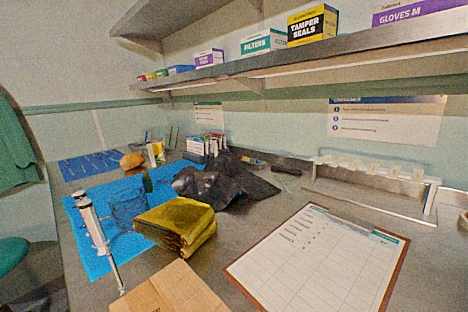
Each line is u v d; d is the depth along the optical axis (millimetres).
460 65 470
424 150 558
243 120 1028
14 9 985
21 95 1051
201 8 907
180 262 377
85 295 330
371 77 597
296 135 833
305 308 284
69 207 616
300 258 368
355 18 585
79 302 319
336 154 737
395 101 570
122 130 1428
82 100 1237
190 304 300
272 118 895
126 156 886
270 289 315
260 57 549
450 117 505
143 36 1252
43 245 1223
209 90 1155
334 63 463
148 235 405
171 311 292
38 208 1177
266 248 397
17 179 1040
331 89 679
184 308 295
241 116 1030
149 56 1472
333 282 319
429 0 353
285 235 428
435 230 417
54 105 1144
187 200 477
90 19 1197
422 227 428
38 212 1180
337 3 606
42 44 1073
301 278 329
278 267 352
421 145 557
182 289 324
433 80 503
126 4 1314
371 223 452
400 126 578
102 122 1332
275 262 363
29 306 1224
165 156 1024
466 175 514
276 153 853
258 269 351
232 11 886
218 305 295
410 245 384
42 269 1240
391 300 290
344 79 649
